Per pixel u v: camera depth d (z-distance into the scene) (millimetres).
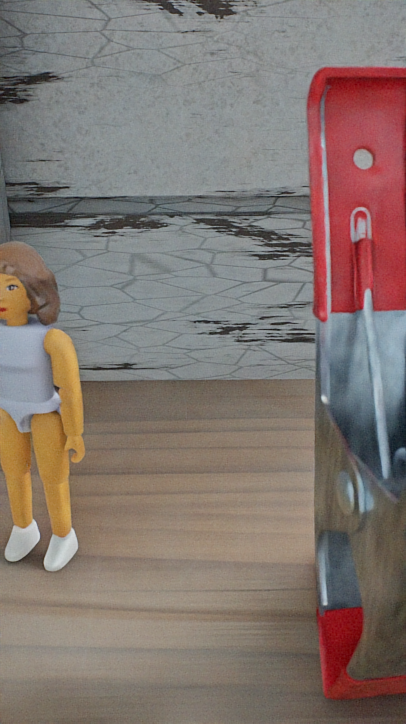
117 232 430
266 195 425
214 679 176
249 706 169
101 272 441
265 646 186
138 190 421
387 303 163
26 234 429
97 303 450
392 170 161
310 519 240
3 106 398
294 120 406
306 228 432
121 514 243
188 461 276
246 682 175
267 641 188
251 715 166
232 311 455
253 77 395
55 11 377
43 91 395
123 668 179
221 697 171
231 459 278
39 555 222
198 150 412
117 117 402
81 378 474
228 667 180
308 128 158
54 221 426
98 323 456
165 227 429
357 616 172
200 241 434
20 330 186
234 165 416
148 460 277
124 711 167
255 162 416
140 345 464
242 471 269
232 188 422
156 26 382
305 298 452
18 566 217
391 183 161
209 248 436
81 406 196
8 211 436
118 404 324
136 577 212
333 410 167
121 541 228
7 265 175
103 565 217
